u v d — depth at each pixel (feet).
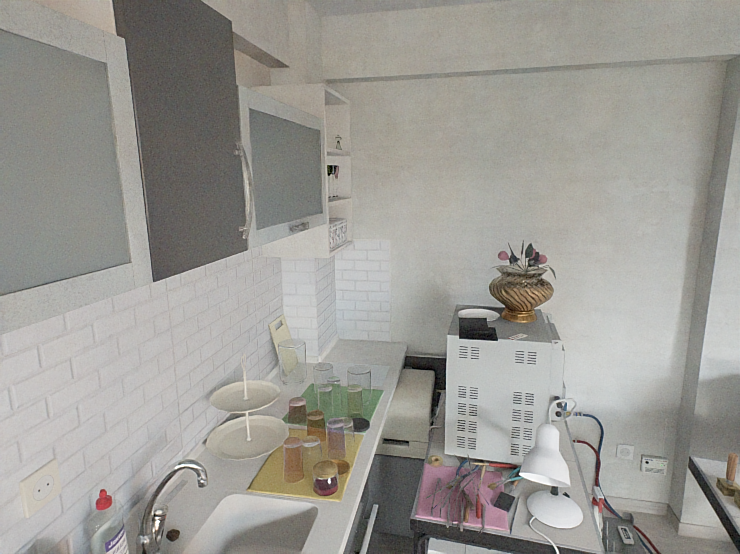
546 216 7.831
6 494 3.124
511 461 5.790
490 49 7.153
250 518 4.665
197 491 4.683
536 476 4.695
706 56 6.676
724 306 7.163
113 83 2.550
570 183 7.658
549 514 4.895
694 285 7.606
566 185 7.675
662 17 6.654
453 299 8.424
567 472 4.388
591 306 7.981
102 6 2.629
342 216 8.088
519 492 5.344
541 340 5.468
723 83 6.988
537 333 5.710
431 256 8.346
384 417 6.112
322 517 4.300
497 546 4.760
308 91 6.308
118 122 2.591
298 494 4.601
